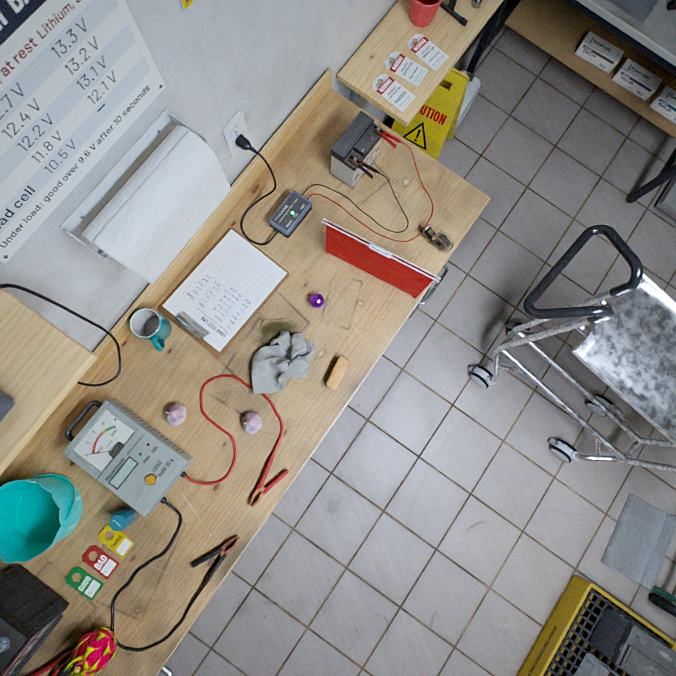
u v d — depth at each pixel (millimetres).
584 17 2267
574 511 2124
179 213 852
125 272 1061
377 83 1399
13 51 544
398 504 2076
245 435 1209
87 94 670
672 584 2102
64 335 674
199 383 1222
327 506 2054
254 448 1205
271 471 1199
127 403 1202
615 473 2165
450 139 2375
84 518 1151
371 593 2008
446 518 2080
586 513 2127
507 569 2064
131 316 1175
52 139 665
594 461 2168
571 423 2189
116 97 719
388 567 2031
